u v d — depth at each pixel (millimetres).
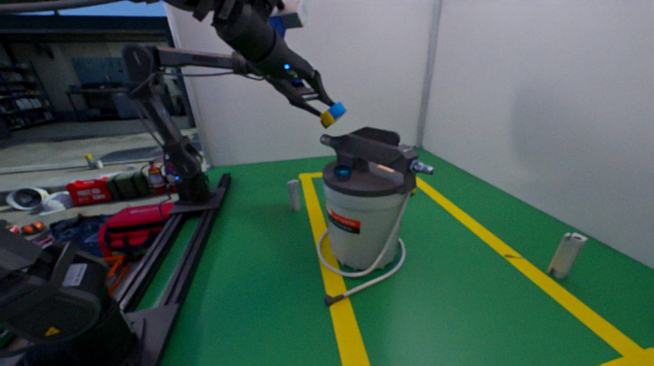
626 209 538
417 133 1284
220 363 364
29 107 6554
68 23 4893
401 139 1277
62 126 6636
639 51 493
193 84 967
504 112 801
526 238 608
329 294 471
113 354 321
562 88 632
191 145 724
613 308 430
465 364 355
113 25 5050
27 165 3797
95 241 2018
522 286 477
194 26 892
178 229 659
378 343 385
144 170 2998
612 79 537
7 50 6511
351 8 979
